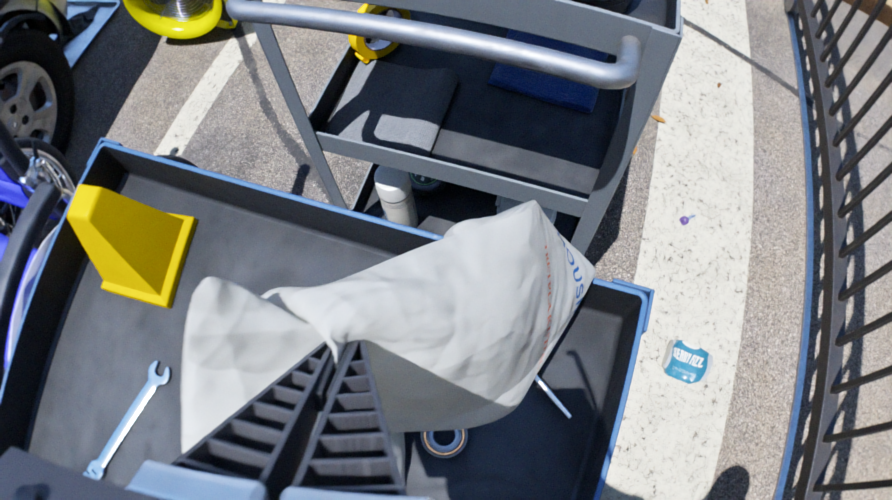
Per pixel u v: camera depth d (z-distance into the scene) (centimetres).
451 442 34.5
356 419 12.1
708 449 106.9
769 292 121.4
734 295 121.4
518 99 87.0
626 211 130.8
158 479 8.3
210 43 157.9
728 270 124.0
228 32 159.5
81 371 36.0
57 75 125.7
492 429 34.9
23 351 32.8
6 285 50.8
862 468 100.3
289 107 73.7
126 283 37.1
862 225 128.3
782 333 116.9
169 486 8.2
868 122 143.9
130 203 34.0
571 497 32.8
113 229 32.5
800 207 130.8
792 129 141.5
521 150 83.1
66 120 136.7
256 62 153.0
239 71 151.9
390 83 87.9
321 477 10.2
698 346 116.8
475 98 87.2
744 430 108.0
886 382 109.1
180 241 39.5
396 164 80.8
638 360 116.1
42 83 121.3
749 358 114.9
